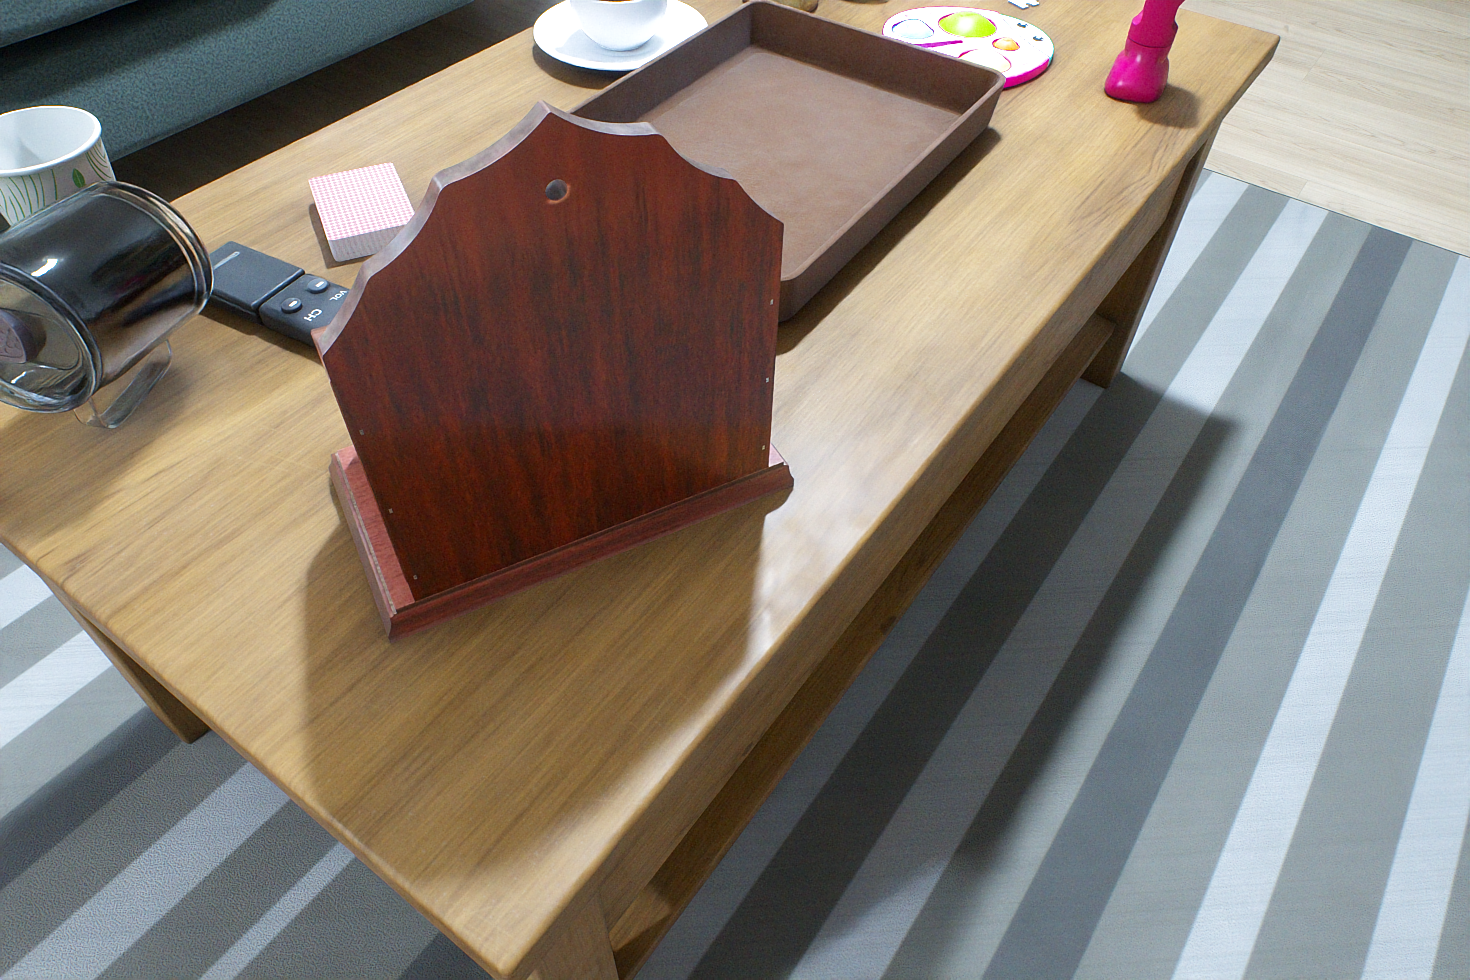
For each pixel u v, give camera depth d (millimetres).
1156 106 903
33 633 1023
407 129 841
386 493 435
